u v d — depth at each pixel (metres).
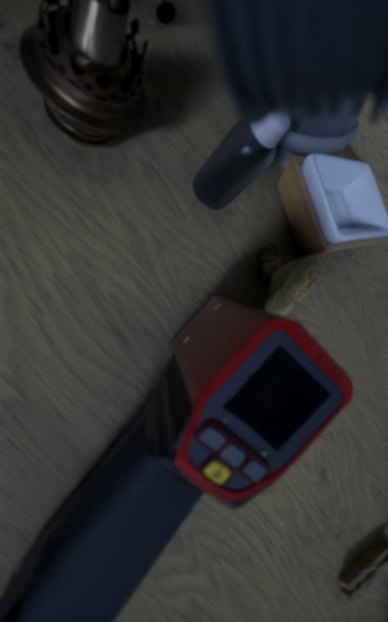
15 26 0.185
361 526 0.254
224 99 0.282
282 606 0.196
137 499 0.106
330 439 0.257
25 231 0.162
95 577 0.101
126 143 0.211
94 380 0.164
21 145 0.171
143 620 0.151
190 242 0.222
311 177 0.255
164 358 0.190
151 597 0.156
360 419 0.286
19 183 0.166
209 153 0.255
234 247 0.246
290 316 0.264
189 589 0.167
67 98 0.151
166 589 0.160
